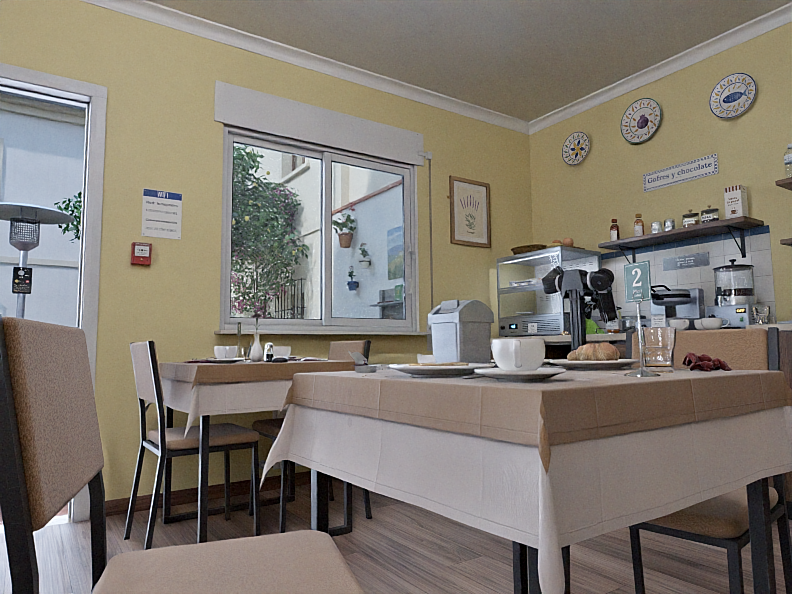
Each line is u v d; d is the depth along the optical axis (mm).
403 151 3944
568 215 4352
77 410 835
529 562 714
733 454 938
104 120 2863
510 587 1860
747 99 3264
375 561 2103
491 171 4443
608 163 4071
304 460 1161
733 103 3347
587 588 1846
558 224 4431
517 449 705
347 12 3108
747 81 3266
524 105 4329
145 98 2997
